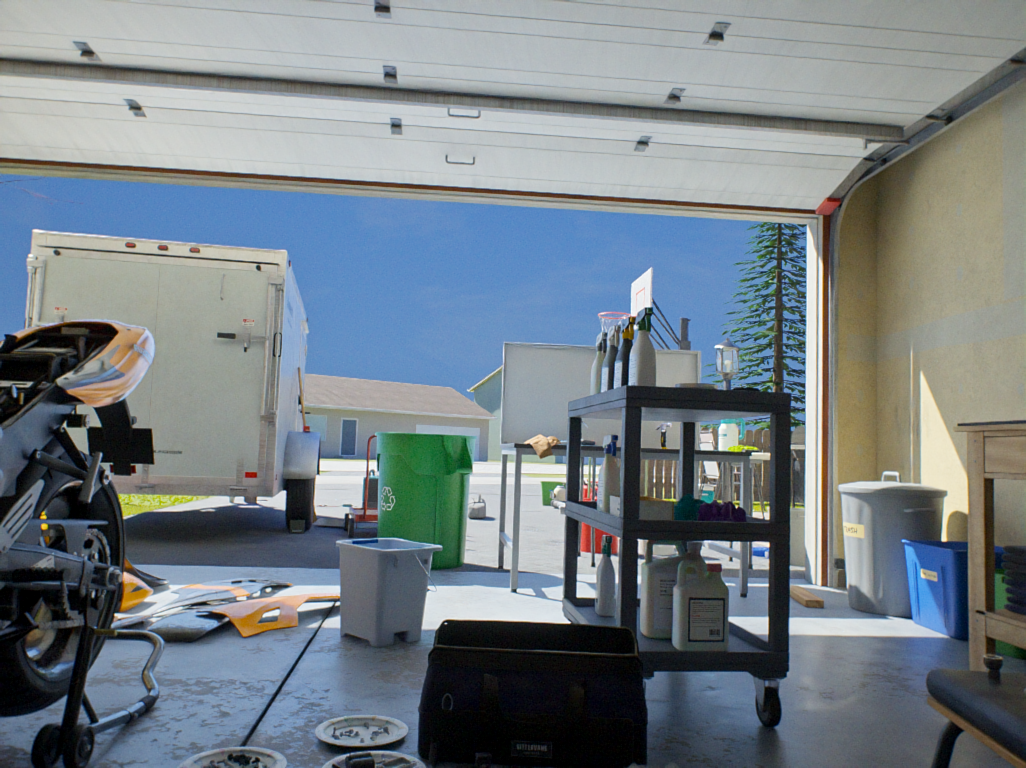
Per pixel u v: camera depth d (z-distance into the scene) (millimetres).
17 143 4156
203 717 2064
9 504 1677
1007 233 3678
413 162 4274
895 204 4602
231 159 4266
